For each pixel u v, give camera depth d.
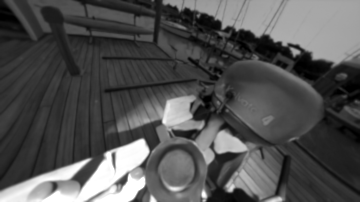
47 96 1.145
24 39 1.935
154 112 1.518
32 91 1.115
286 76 0.243
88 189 0.247
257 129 0.288
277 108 0.239
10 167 0.607
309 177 1.280
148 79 2.168
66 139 0.886
